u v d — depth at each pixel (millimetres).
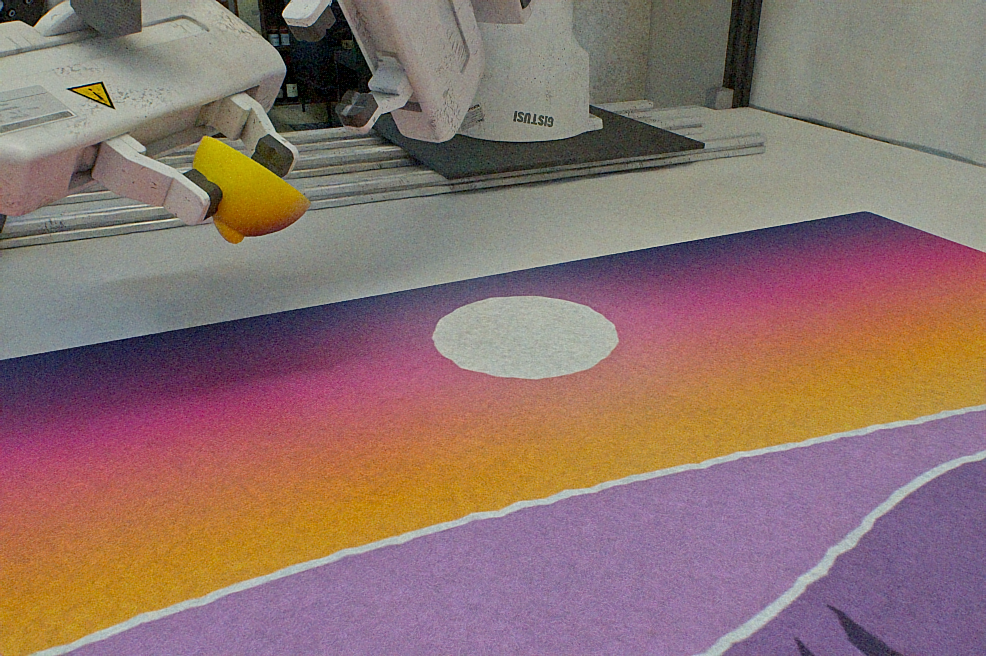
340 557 318
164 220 683
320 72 4661
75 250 640
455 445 388
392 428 401
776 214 721
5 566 313
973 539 327
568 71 864
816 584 304
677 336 493
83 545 324
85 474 367
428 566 313
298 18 396
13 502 349
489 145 849
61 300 552
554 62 847
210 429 401
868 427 401
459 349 478
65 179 341
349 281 582
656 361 464
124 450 384
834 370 454
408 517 339
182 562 315
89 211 667
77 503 348
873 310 527
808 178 829
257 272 598
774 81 1129
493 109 859
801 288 561
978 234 672
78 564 314
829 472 368
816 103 1078
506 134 859
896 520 337
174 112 385
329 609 293
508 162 784
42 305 544
